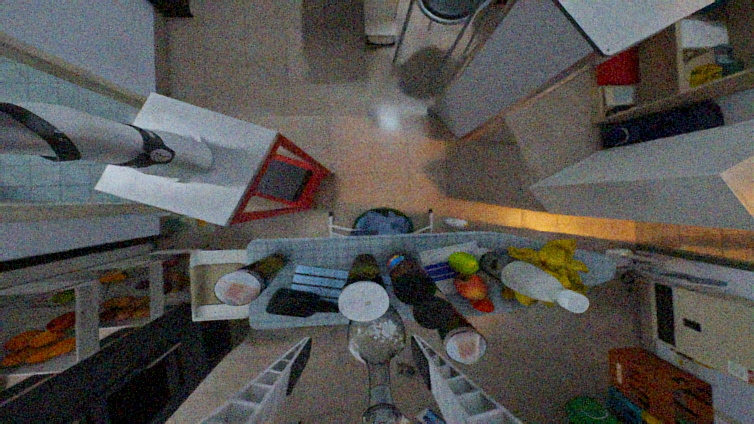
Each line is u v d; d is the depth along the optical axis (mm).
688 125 1057
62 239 815
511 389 1373
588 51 531
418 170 1362
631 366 1336
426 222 1359
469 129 1141
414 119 1366
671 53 1226
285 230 1309
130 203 1182
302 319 469
